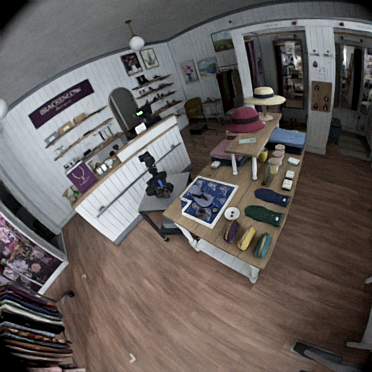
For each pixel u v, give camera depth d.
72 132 2.519
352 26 0.564
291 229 1.454
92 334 1.045
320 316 0.752
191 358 0.819
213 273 1.395
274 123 1.158
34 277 1.409
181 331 1.033
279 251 1.339
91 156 2.706
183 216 1.052
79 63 2.032
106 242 2.084
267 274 1.222
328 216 1.371
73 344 0.908
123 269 1.674
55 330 0.806
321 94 1.491
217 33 2.535
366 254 0.882
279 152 1.086
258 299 1.084
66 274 1.767
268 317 0.937
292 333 0.755
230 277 1.316
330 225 1.292
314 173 1.870
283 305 0.965
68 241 2.341
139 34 2.153
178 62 3.754
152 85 3.614
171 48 3.477
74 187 1.620
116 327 1.120
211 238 0.868
